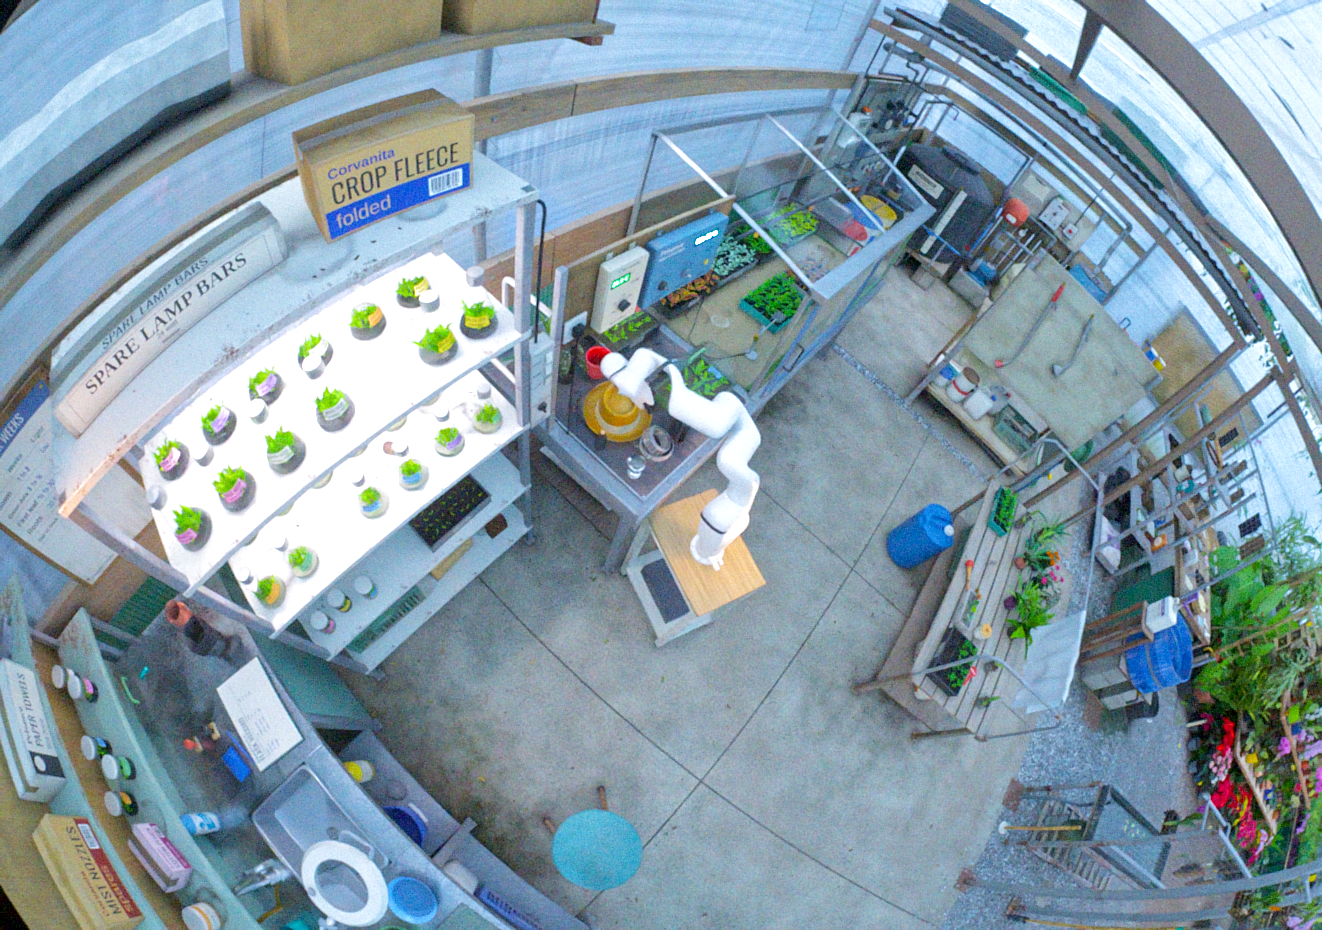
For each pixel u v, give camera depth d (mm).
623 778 1921
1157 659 2247
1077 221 3861
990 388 3520
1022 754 2406
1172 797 2403
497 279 1587
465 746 1801
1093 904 1811
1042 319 2567
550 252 1715
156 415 425
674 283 1593
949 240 4313
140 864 331
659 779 1957
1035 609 2087
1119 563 3608
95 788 355
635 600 2372
